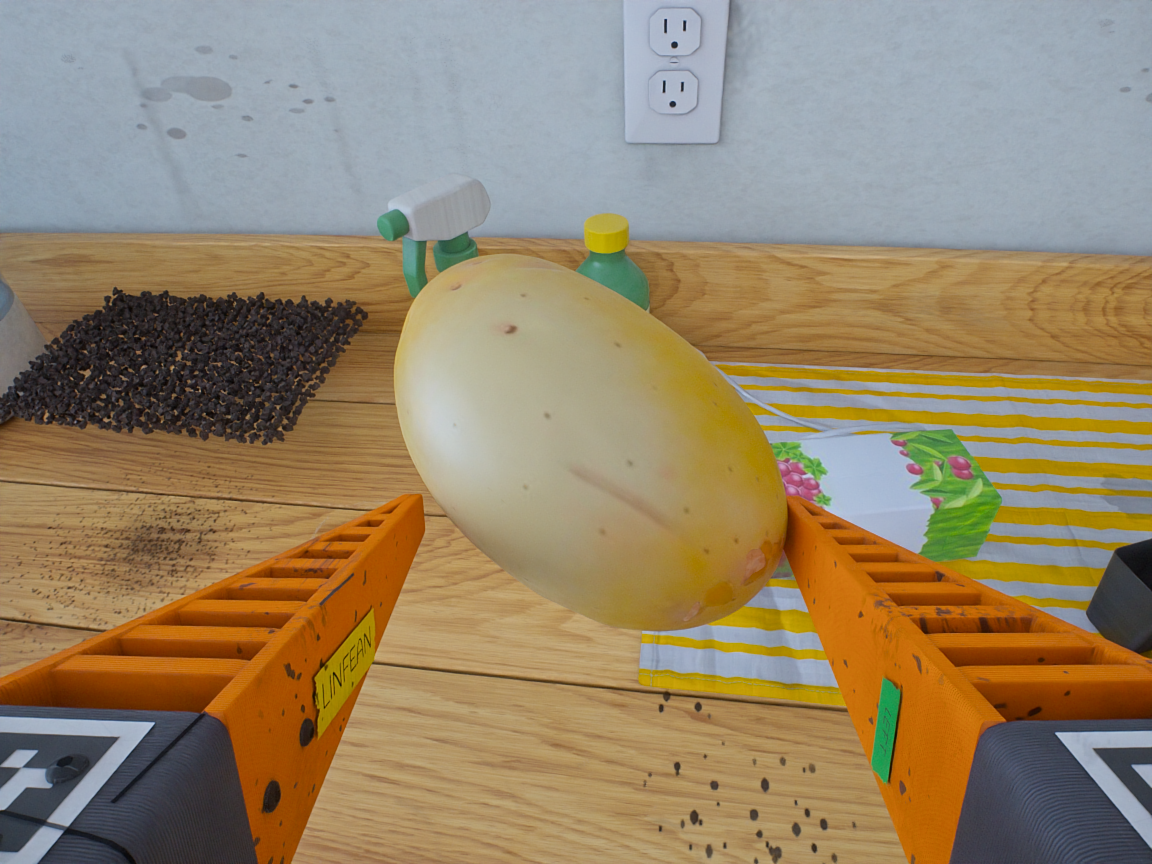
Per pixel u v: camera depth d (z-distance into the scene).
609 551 0.123
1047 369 0.570
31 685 0.079
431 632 0.420
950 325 0.567
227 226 0.632
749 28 0.472
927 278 0.542
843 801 0.340
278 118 0.558
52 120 0.583
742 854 0.325
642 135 0.525
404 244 0.465
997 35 0.454
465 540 0.470
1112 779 0.062
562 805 0.345
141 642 0.089
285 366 0.514
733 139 0.523
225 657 0.089
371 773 0.360
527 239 0.581
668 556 0.123
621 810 0.342
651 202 0.565
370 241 0.593
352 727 0.379
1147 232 0.526
